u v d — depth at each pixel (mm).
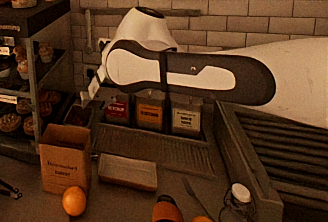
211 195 737
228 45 1031
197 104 906
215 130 950
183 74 326
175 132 958
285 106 262
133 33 499
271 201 559
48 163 756
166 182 787
